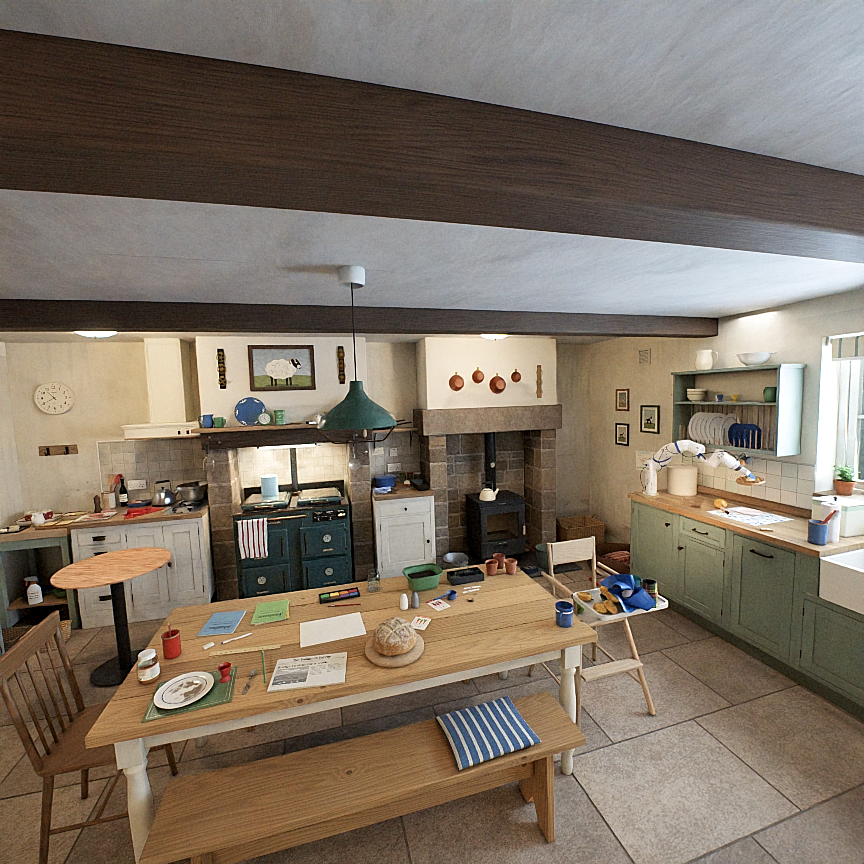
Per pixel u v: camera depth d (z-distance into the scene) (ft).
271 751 7.009
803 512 9.445
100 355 12.265
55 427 12.093
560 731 5.491
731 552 9.255
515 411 14.468
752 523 9.146
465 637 6.090
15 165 2.282
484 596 7.324
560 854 5.263
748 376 10.561
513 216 3.224
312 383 12.654
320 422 6.074
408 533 13.306
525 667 9.029
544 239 5.222
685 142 3.167
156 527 11.306
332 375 12.869
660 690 8.161
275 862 5.263
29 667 5.289
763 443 10.058
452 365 13.828
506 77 2.505
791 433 9.365
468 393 14.054
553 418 14.896
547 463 15.083
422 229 4.794
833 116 2.900
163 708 4.770
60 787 6.364
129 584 11.224
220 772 5.003
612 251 5.737
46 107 2.090
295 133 2.422
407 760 5.122
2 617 10.592
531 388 14.680
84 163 2.302
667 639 9.844
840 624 7.287
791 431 9.360
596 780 6.287
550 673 8.061
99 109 2.153
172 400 12.070
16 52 2.037
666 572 11.092
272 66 2.360
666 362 13.120
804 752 6.581
